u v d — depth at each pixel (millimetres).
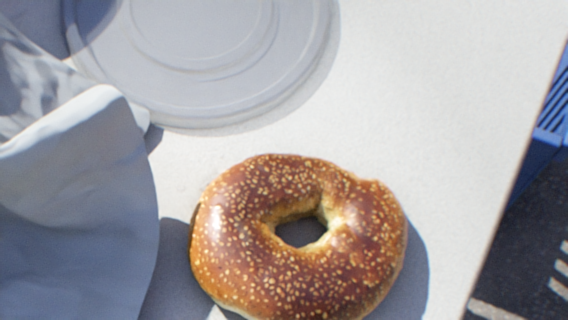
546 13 531
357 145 509
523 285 1073
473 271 487
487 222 495
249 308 459
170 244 493
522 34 527
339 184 476
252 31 530
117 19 534
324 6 534
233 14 534
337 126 512
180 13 534
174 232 495
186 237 494
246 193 469
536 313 1063
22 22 534
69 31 532
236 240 460
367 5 534
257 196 469
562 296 1068
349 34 529
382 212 472
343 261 461
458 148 507
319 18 532
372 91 518
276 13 533
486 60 523
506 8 532
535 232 1091
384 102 516
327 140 510
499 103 515
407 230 494
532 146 874
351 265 460
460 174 503
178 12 535
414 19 531
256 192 470
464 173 503
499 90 517
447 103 515
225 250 459
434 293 484
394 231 470
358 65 523
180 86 521
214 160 507
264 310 456
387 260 464
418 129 511
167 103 518
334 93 518
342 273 458
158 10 535
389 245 466
